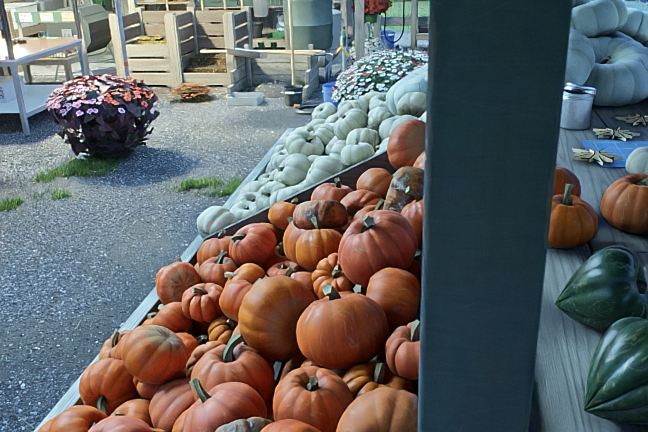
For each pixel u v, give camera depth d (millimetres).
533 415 804
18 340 3159
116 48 8224
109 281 3674
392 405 743
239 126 6540
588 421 792
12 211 4670
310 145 2298
